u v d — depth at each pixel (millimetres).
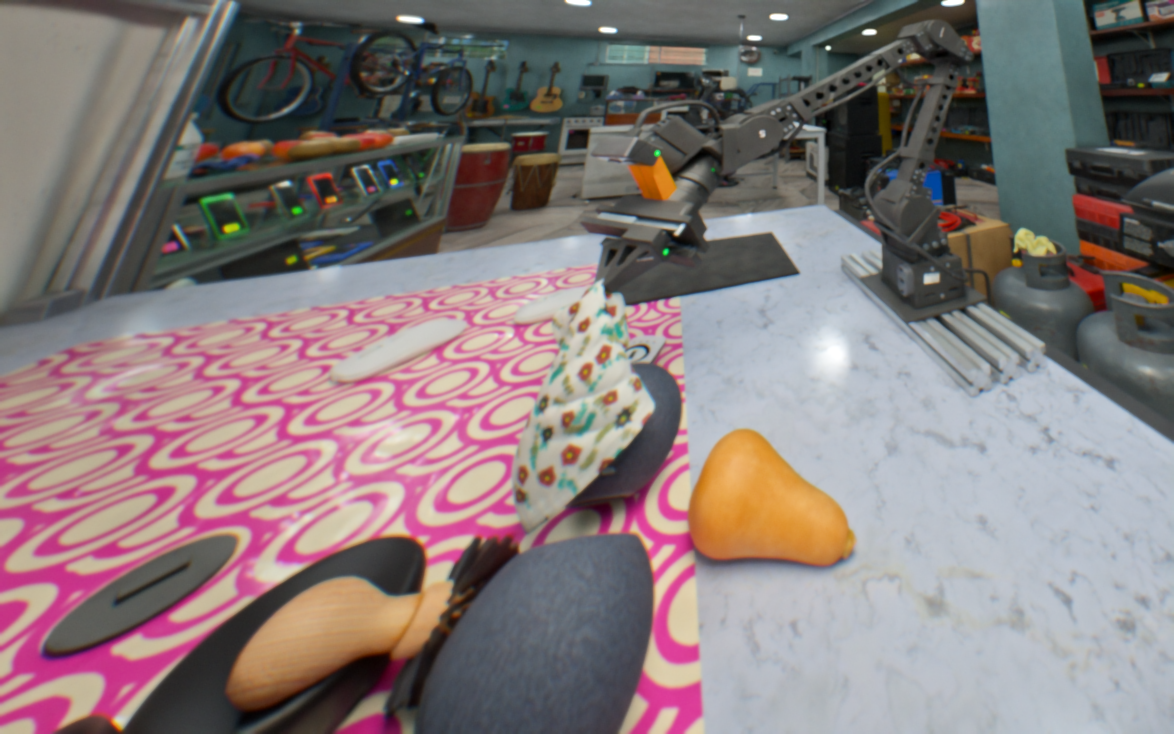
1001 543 272
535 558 203
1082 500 300
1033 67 2164
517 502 256
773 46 7410
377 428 371
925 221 564
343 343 502
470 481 318
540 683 166
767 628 229
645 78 6434
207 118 4226
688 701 201
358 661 199
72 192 626
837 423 373
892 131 6209
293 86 4868
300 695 185
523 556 207
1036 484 313
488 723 158
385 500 304
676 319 551
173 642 224
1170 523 284
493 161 2789
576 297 579
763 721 195
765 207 3186
